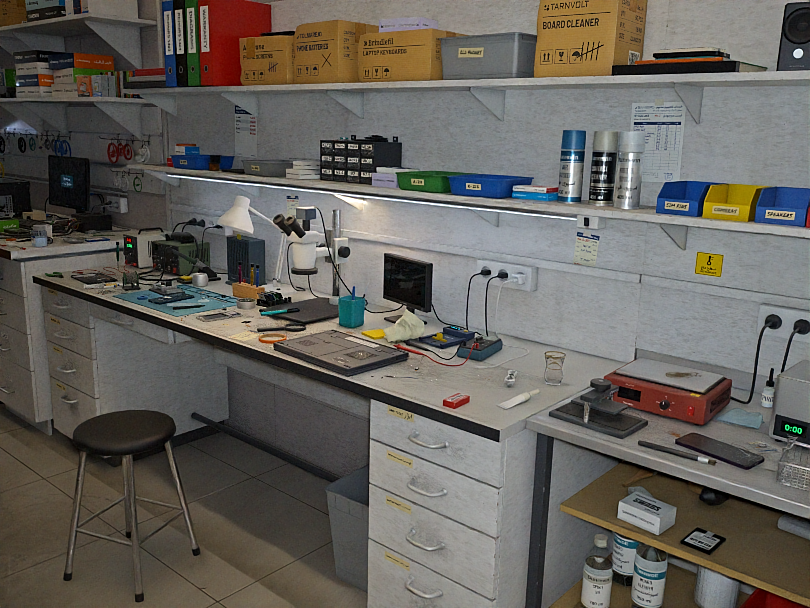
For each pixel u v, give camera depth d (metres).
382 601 2.085
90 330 3.001
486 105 2.260
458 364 2.147
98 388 3.070
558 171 2.246
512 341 2.394
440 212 2.566
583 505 1.918
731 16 1.863
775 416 1.640
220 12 2.786
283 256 3.156
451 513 1.860
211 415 3.519
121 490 3.002
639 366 1.907
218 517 2.814
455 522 1.856
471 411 1.792
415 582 1.985
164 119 3.583
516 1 2.248
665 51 1.838
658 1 1.974
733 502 1.953
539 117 2.259
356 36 2.512
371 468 2.028
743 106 1.878
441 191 2.296
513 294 2.422
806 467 1.533
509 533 1.819
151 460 3.273
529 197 2.160
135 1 3.540
